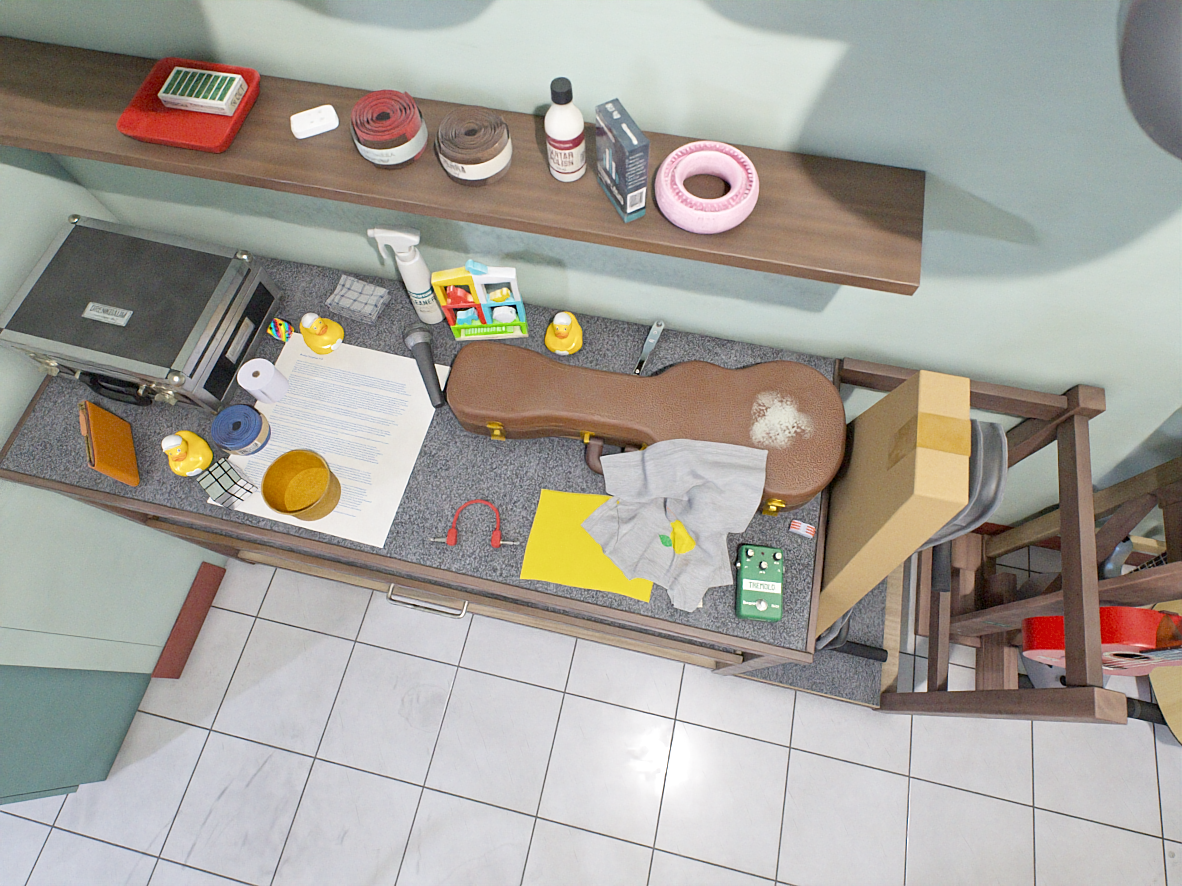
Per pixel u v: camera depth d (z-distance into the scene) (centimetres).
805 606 104.0
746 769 166.9
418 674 177.8
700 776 166.6
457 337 123.1
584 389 108.0
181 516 112.5
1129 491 130.9
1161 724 158.8
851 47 67.7
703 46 71.2
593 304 122.9
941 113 72.2
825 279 75.6
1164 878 155.7
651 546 107.5
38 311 112.4
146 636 164.8
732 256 75.5
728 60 72.0
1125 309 93.3
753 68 72.2
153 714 176.0
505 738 171.2
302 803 166.8
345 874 160.7
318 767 169.8
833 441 103.3
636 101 79.6
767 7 65.9
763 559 103.5
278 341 125.3
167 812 166.9
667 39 71.4
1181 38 32.6
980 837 159.9
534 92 81.7
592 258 110.0
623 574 106.7
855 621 173.8
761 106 76.4
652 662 177.3
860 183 78.7
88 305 112.5
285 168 82.2
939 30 64.2
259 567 190.1
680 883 158.1
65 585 138.5
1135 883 155.5
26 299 113.4
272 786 168.5
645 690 174.7
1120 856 157.6
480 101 84.9
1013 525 176.3
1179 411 112.7
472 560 108.3
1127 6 32.8
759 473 99.8
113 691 166.5
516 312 126.2
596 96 80.2
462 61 79.9
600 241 78.4
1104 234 82.2
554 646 179.6
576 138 74.3
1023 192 79.2
